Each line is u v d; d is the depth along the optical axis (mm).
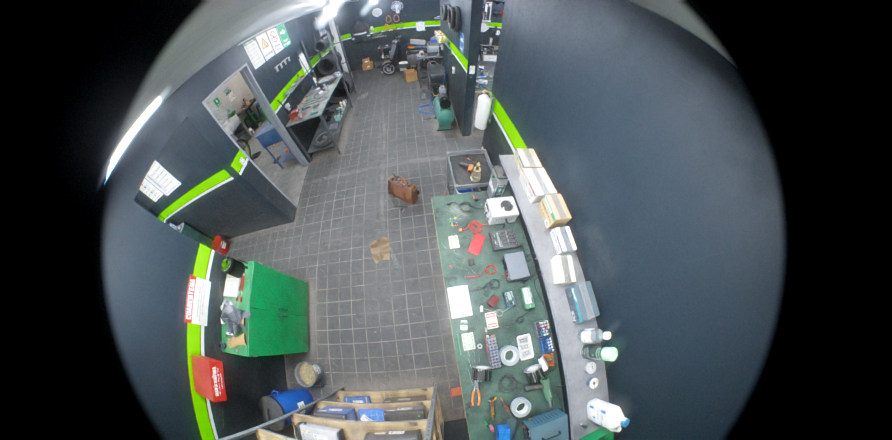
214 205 1704
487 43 4610
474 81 2285
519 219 1575
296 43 2000
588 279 870
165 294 567
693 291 318
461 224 1556
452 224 1551
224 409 743
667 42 163
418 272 2287
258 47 1212
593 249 818
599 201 734
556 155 974
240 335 1068
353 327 2031
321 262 2329
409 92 3937
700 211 284
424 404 1319
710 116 162
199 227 1923
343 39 3773
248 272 1294
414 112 3552
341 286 2213
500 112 1546
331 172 2935
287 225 2554
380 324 2052
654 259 482
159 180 856
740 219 149
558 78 744
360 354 1916
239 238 2479
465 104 2635
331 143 2987
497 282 1376
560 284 860
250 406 1046
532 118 1105
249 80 1353
